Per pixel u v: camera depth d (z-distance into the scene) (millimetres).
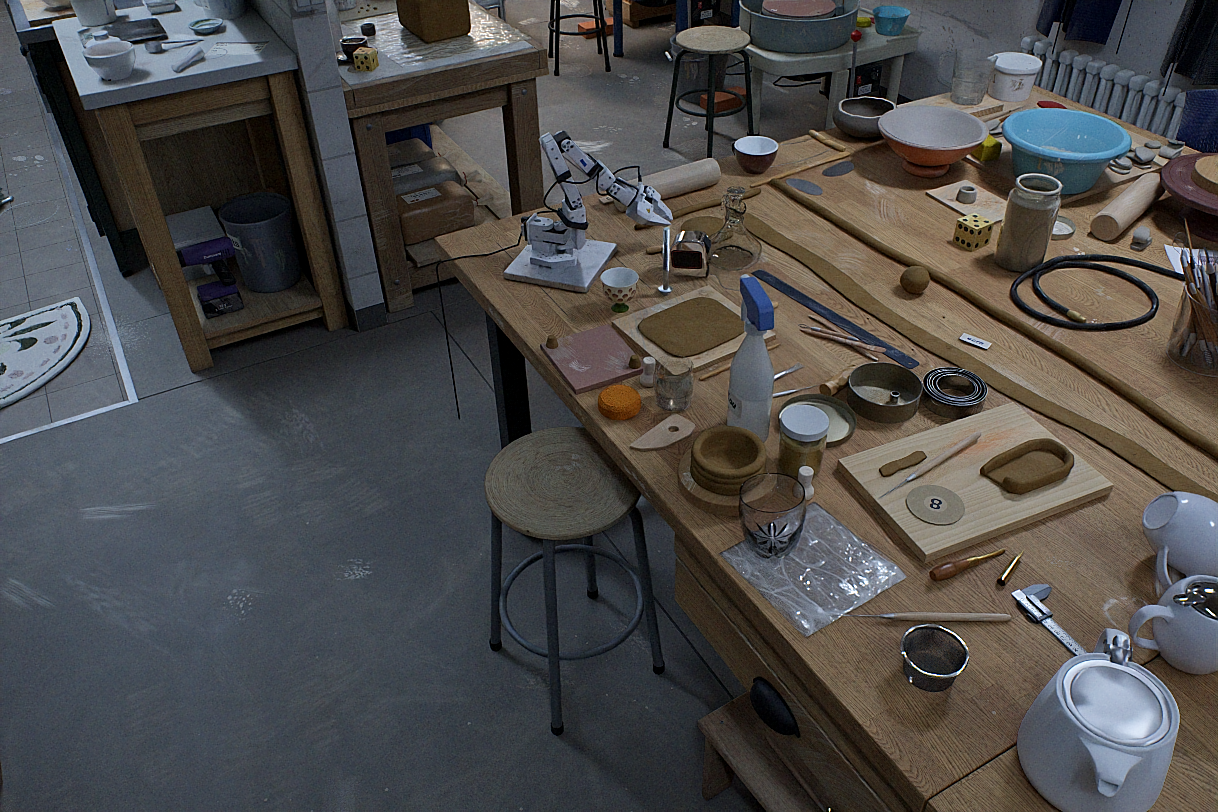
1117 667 1048
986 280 1905
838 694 1186
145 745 2057
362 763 2015
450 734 2063
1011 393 1622
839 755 1246
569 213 1893
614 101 4719
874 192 2200
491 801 1944
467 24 3124
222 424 2876
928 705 1172
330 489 2652
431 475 2687
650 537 2491
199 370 3082
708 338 1740
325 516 2572
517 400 2245
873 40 4140
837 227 2080
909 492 1424
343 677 2180
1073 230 2041
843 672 1211
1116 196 2162
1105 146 2174
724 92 4263
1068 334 1759
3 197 4038
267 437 2826
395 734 2066
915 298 1860
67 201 4014
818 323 1802
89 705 2136
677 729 2061
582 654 1963
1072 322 1768
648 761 2005
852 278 1920
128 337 3238
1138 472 1477
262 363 3109
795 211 2139
